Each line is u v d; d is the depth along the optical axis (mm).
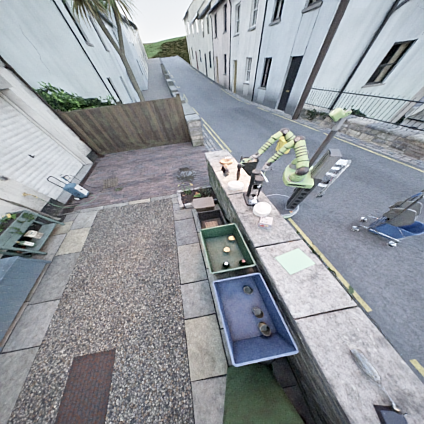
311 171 1633
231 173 1938
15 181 2443
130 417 1145
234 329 1104
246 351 883
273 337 998
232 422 742
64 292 1869
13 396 1277
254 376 1057
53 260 2215
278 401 798
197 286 1774
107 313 1661
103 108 3840
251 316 1150
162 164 4117
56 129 3595
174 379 1264
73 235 2536
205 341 1416
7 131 2800
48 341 1529
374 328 767
